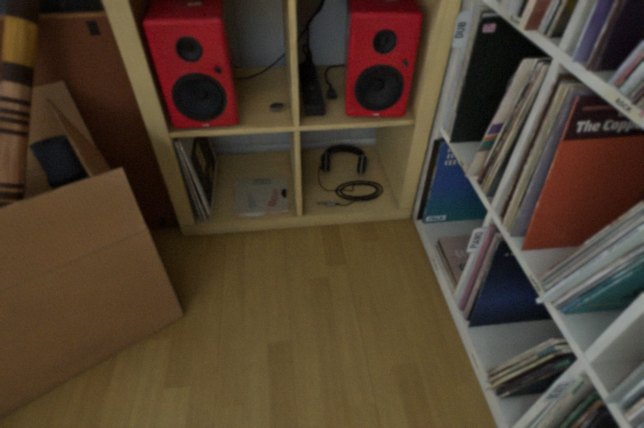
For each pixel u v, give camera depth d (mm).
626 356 649
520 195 808
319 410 976
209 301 1188
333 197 1449
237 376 1031
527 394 951
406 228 1415
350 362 1062
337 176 1535
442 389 1018
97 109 1095
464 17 944
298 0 1290
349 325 1139
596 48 584
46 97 1009
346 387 1016
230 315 1155
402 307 1185
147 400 987
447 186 1265
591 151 698
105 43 1005
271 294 1208
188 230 1352
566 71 681
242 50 1375
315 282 1242
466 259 1215
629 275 575
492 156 891
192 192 1265
